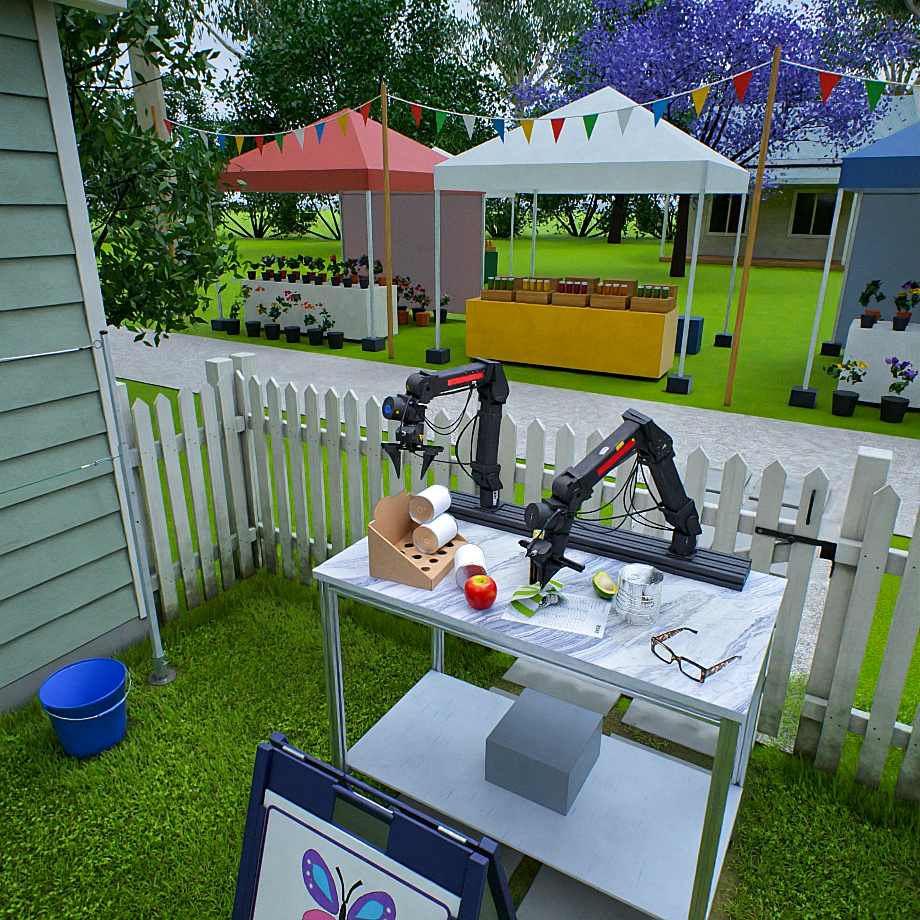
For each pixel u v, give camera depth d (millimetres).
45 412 2515
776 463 2192
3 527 2461
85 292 2545
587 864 1808
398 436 1820
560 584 1808
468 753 2170
